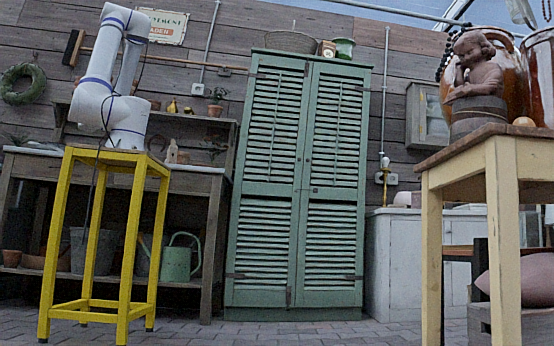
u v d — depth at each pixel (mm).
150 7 2858
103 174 1820
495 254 915
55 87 2420
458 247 1616
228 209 2677
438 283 1304
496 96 1221
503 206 939
